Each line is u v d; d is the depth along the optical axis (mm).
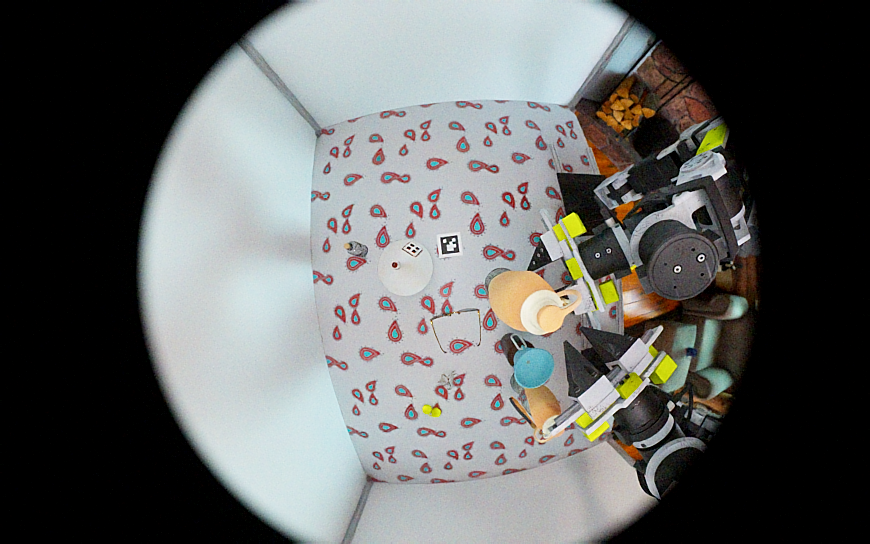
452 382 532
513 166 558
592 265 202
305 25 194
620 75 882
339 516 289
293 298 441
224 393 188
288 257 439
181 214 151
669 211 109
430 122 563
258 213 335
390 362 534
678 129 870
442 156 558
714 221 82
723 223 71
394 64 386
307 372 433
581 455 501
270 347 331
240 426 191
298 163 475
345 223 549
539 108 569
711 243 70
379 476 513
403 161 557
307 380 423
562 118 569
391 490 476
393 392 530
